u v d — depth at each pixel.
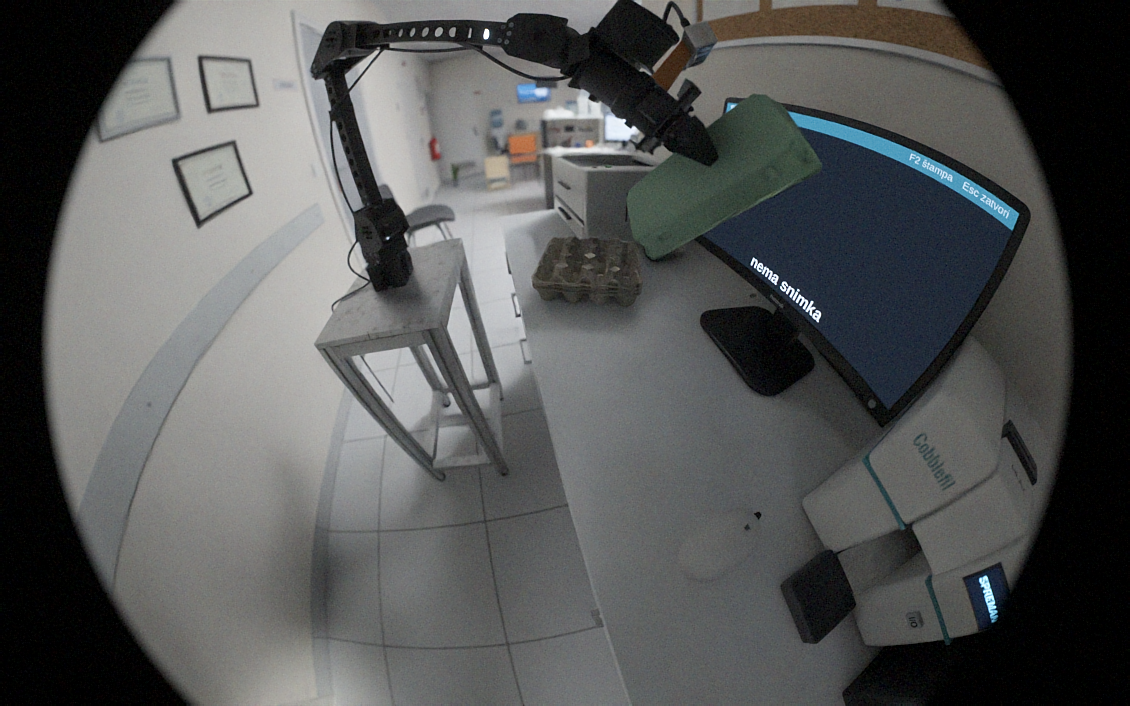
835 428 0.310
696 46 0.156
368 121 1.646
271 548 0.498
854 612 0.121
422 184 3.501
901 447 0.122
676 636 0.174
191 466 0.324
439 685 0.457
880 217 0.181
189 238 0.373
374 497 0.943
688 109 0.245
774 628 0.154
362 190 0.448
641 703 0.127
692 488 0.289
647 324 0.500
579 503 0.290
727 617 0.178
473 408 0.698
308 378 0.984
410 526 0.873
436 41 0.226
